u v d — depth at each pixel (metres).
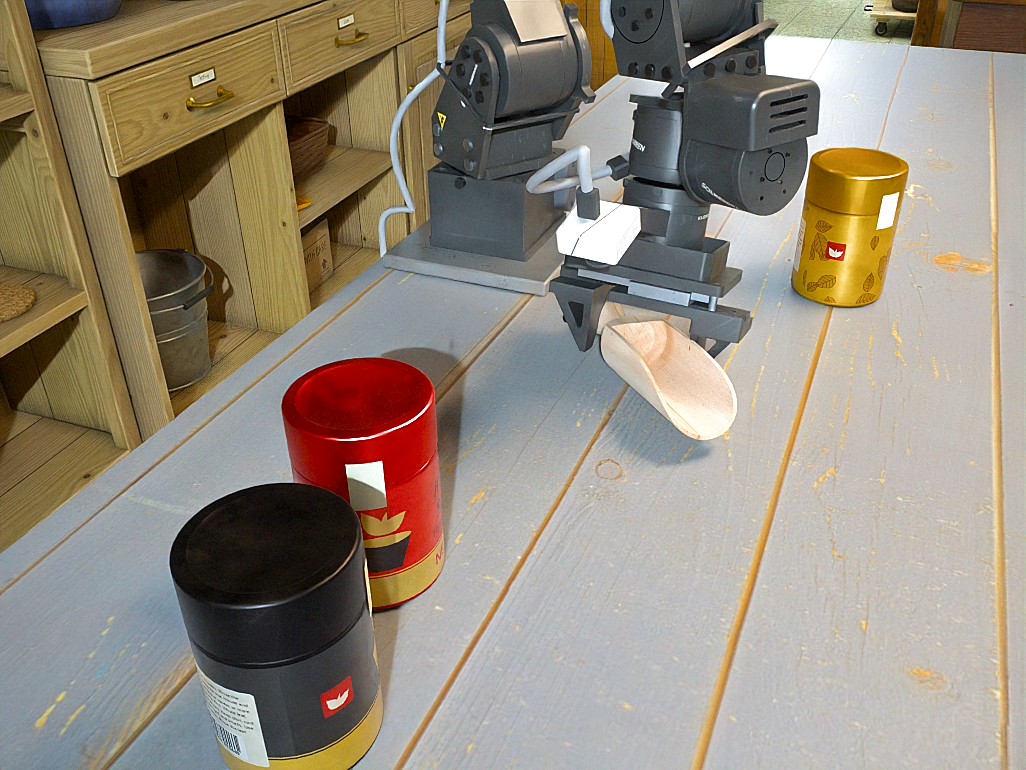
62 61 1.464
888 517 0.524
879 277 0.728
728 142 0.531
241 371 0.663
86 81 1.475
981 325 0.709
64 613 0.468
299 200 2.192
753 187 0.541
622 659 0.440
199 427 0.605
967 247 0.829
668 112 0.576
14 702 0.423
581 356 0.676
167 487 0.553
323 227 2.452
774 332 0.703
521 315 0.730
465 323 0.720
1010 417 0.606
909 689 0.424
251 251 2.175
